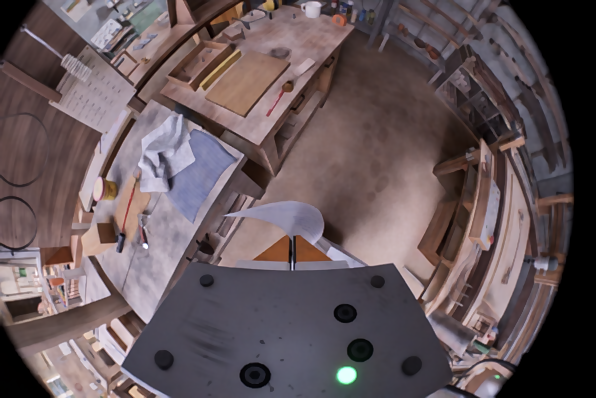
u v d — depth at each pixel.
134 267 0.483
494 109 0.662
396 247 1.167
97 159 0.612
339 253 0.482
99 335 0.468
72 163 0.340
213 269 0.071
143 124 0.554
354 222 1.236
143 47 0.599
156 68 0.601
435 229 1.022
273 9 0.624
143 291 0.468
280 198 1.315
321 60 0.566
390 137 1.286
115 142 0.624
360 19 1.265
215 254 1.089
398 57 1.386
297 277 0.065
